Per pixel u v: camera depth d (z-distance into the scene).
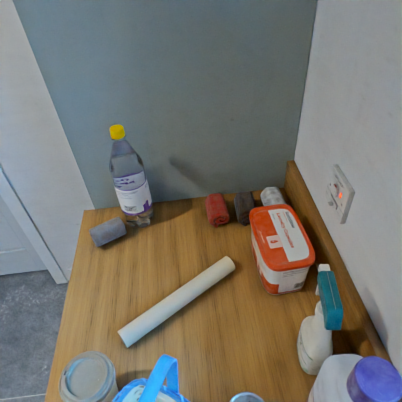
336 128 0.691
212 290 0.814
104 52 0.736
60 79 0.766
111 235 0.909
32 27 0.690
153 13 0.693
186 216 0.992
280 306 0.773
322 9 0.691
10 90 1.202
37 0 0.660
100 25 0.699
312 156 0.842
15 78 1.176
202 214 0.994
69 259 1.849
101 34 0.711
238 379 0.670
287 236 0.764
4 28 1.069
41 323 1.794
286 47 0.764
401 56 0.466
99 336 0.752
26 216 1.591
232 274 0.842
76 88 0.783
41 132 1.323
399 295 0.538
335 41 0.652
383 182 0.545
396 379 0.399
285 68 0.797
